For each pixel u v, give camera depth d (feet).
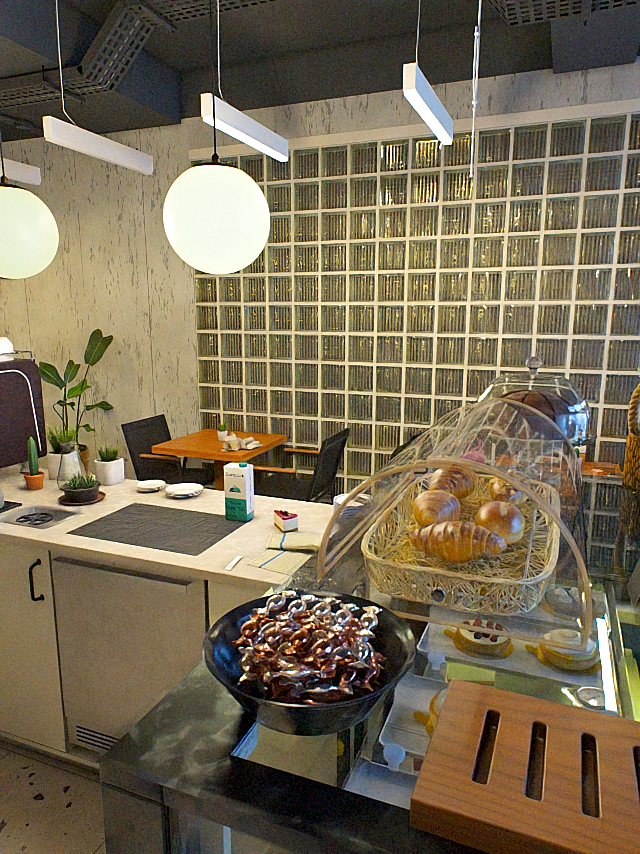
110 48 10.469
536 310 11.925
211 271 6.239
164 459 13.546
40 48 10.295
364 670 1.890
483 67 11.500
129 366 15.819
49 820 6.505
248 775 1.702
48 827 6.418
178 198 5.816
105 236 15.367
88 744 6.912
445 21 11.405
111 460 8.514
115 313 15.681
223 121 8.840
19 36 9.904
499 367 12.378
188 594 5.933
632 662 4.579
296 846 1.539
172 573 5.855
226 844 1.816
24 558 6.702
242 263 6.200
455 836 1.447
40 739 7.147
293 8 10.921
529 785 1.587
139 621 6.236
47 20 10.389
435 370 12.875
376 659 1.968
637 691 4.231
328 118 12.751
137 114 13.385
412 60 11.941
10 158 16.036
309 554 6.045
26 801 6.755
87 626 6.528
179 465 13.426
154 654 6.240
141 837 1.747
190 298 14.772
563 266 11.608
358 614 2.245
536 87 11.234
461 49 11.585
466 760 1.597
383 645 2.118
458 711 1.791
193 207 5.747
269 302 14.024
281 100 13.056
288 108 13.030
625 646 4.991
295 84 12.882
